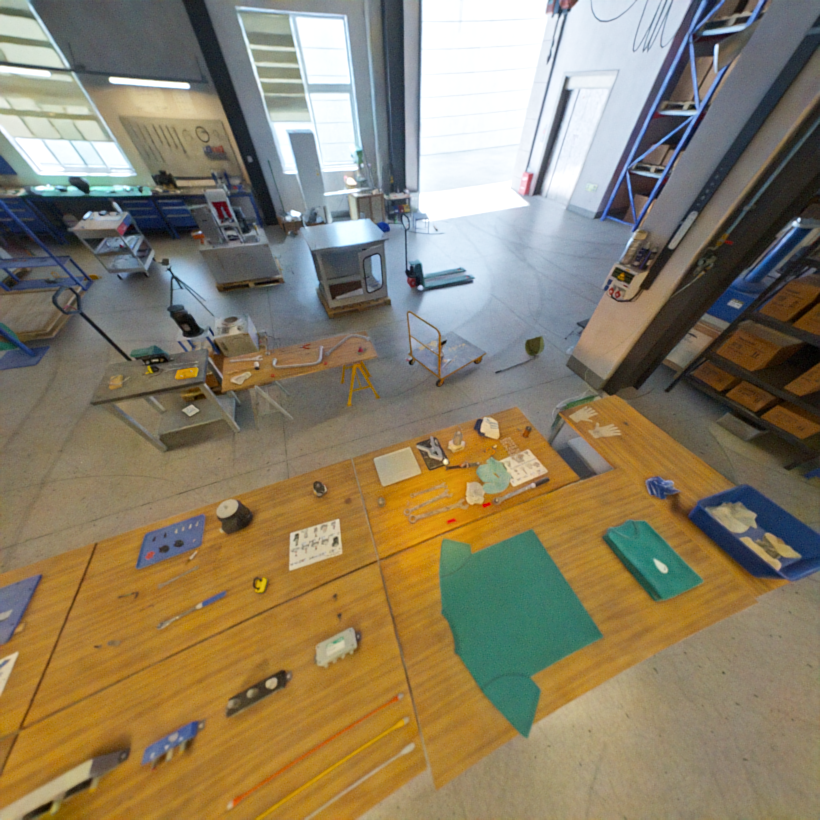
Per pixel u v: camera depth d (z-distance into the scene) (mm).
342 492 2048
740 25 5748
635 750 1903
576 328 4501
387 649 1502
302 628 1562
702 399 3771
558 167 9225
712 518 1837
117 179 7159
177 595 1681
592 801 1788
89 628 1612
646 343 3263
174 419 3397
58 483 3102
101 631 1601
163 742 1317
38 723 1416
